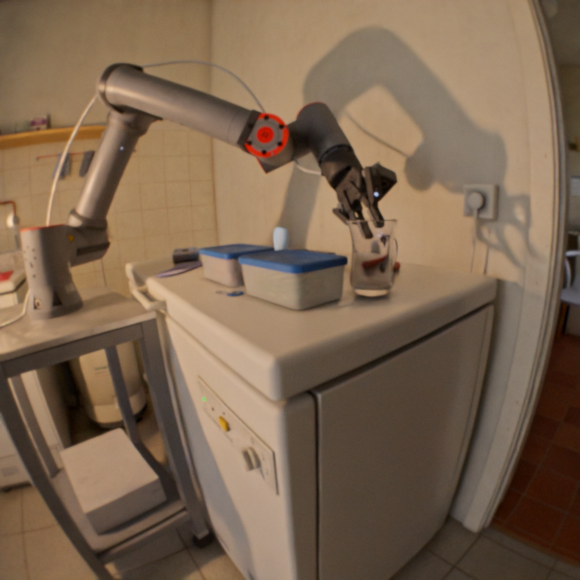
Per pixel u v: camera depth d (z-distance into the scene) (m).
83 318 0.646
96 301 0.786
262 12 1.252
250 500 0.498
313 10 1.010
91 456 0.868
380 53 0.853
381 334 0.428
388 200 0.973
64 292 0.676
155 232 1.795
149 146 1.664
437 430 0.620
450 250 0.839
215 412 0.518
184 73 1.674
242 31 1.413
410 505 0.641
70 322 0.620
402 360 0.474
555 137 0.546
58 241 0.654
